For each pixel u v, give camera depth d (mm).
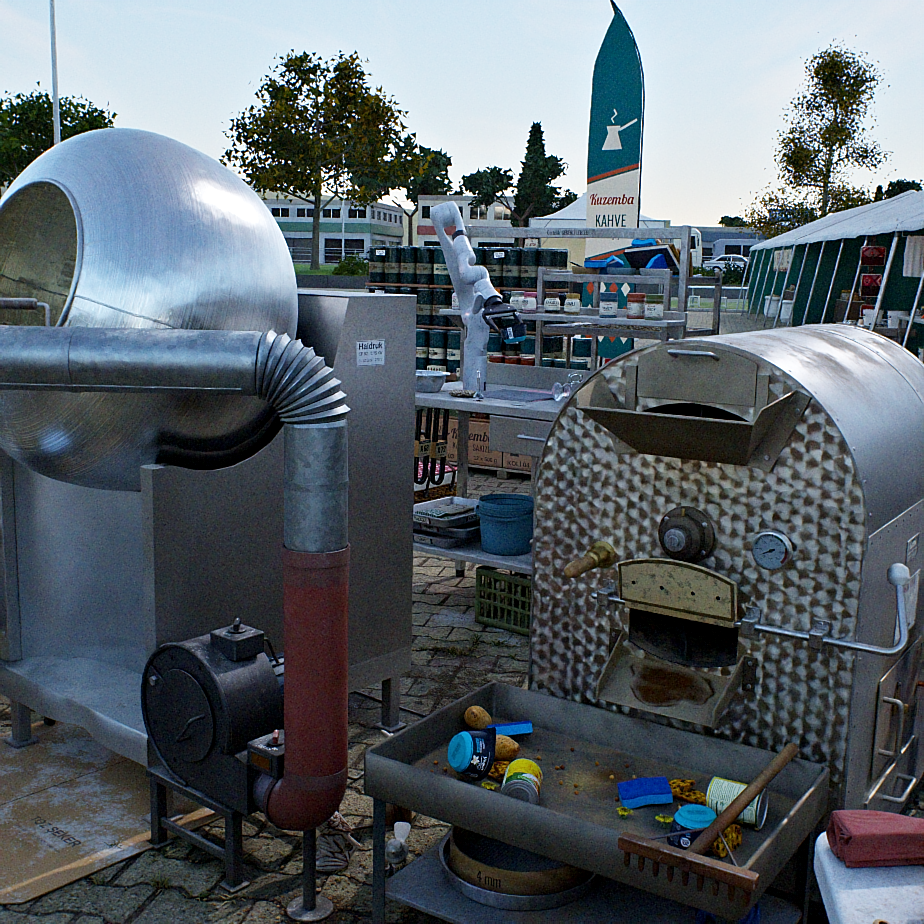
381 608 3285
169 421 2651
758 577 2368
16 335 2196
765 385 2298
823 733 2336
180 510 2709
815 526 2289
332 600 2271
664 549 2430
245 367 2181
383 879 2351
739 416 2474
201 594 2788
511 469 7350
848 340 2842
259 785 2451
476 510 4427
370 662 3279
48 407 2620
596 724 2569
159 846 2698
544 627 2672
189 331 2216
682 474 2431
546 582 2653
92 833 2751
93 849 2678
